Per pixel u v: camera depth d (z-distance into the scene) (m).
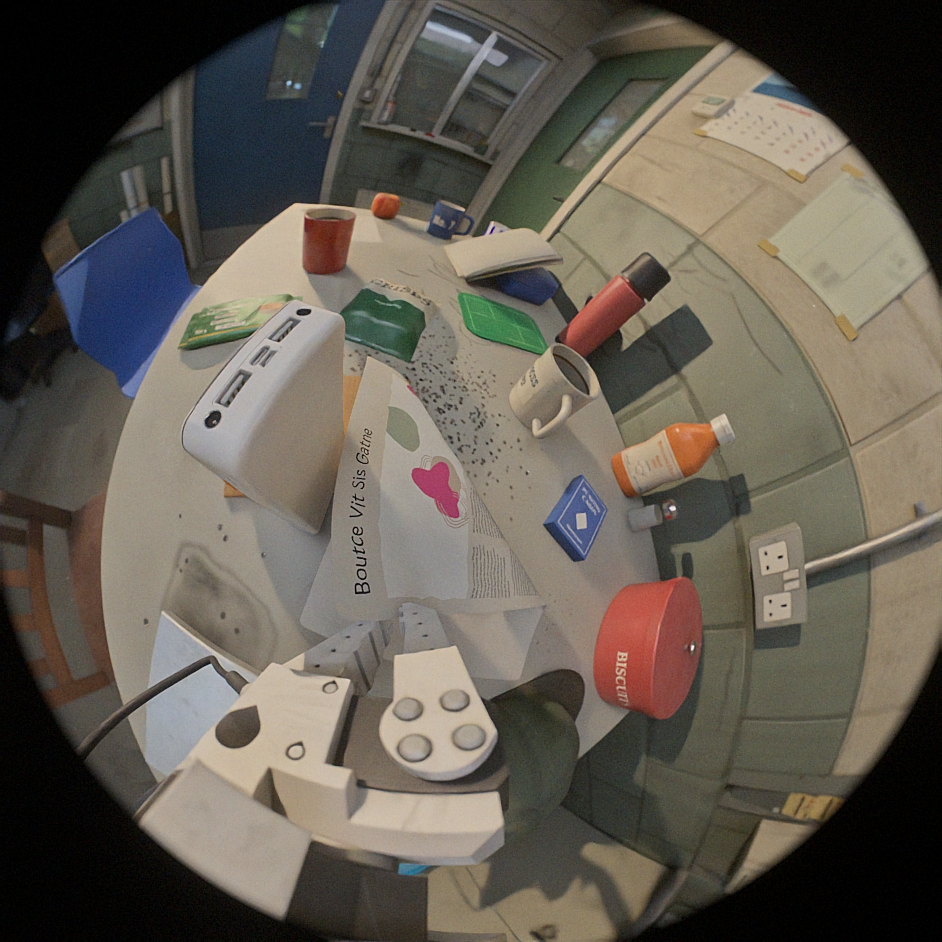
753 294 0.178
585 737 0.183
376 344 0.256
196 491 0.120
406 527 0.134
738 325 0.221
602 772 0.332
